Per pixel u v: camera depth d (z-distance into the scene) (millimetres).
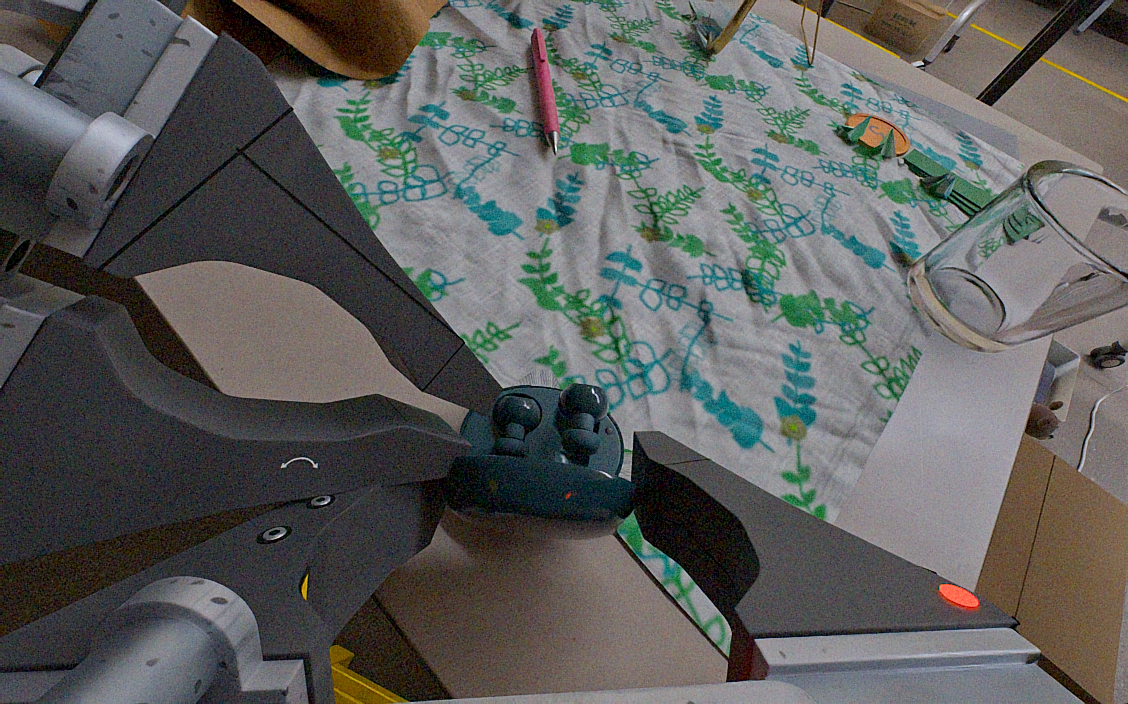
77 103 61
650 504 118
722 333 207
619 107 292
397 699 574
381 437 97
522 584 142
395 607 134
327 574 84
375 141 237
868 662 58
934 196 295
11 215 60
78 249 63
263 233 75
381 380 170
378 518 100
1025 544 726
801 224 258
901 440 194
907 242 266
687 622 144
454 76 279
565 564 147
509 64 296
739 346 204
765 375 198
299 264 80
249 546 76
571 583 145
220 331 169
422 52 288
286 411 99
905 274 250
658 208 245
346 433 95
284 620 61
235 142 70
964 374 220
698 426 180
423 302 96
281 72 254
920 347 223
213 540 77
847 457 184
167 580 51
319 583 80
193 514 79
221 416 85
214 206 70
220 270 183
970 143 344
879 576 72
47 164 53
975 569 169
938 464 191
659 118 293
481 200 227
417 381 99
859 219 270
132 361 77
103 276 943
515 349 185
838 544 81
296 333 174
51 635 57
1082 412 1194
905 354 219
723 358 199
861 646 59
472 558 144
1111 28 3112
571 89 293
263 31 257
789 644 60
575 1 361
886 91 367
